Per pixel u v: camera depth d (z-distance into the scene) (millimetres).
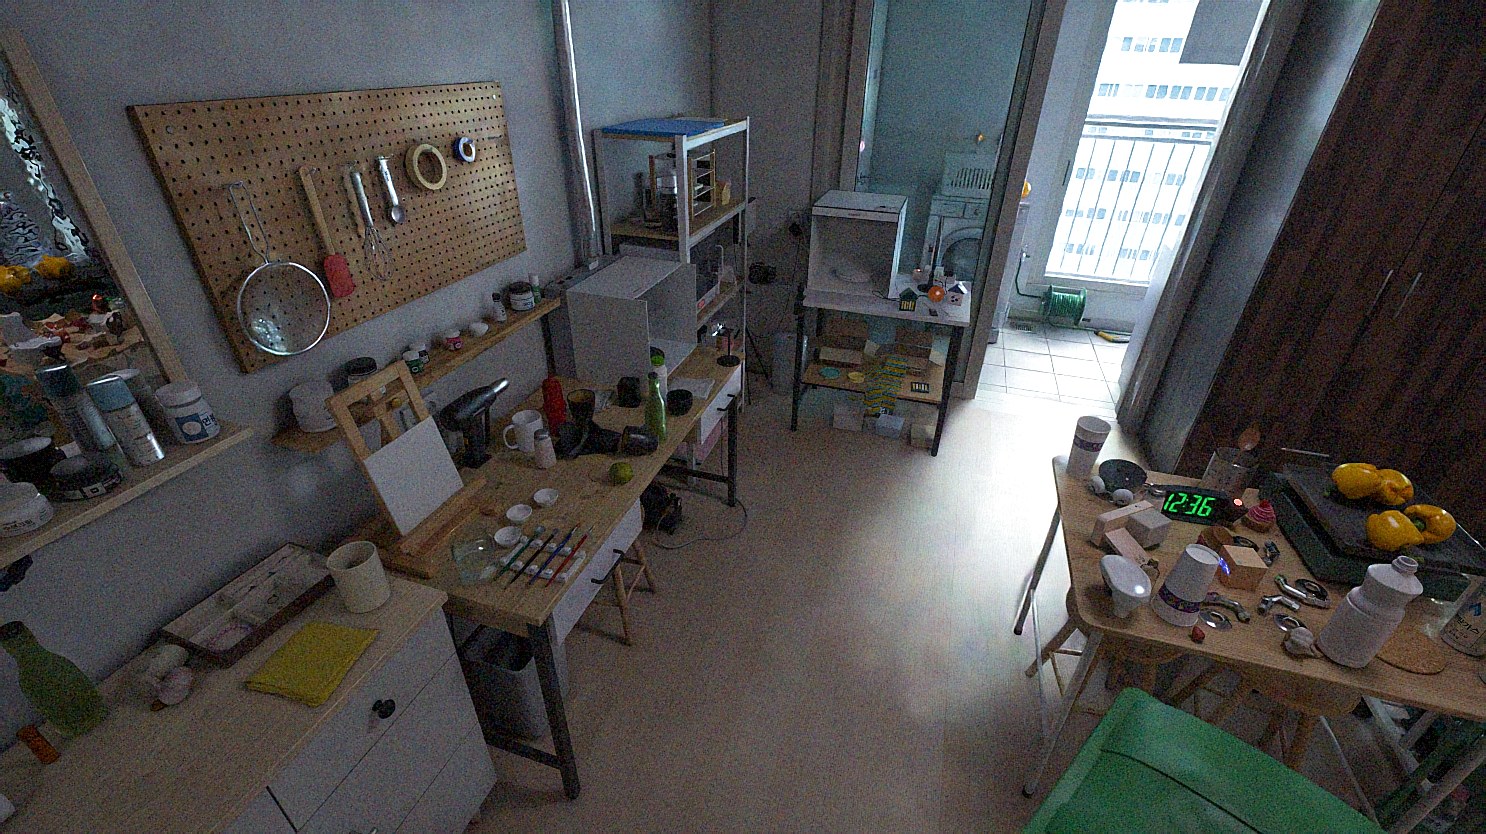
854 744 1870
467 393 1731
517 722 1832
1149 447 3201
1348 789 1784
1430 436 2478
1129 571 1372
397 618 1234
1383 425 2510
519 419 1858
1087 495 1751
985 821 1691
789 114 3176
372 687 1164
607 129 2277
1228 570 1454
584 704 1965
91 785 951
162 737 1017
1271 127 2521
